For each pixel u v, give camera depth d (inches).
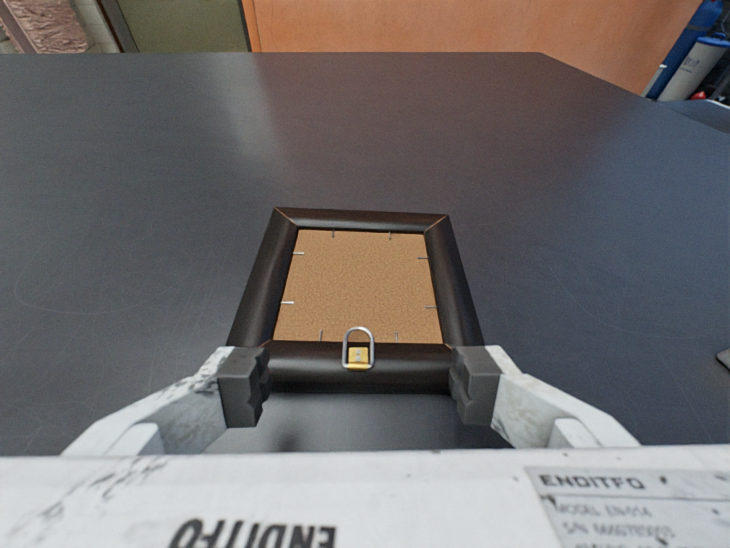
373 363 5.04
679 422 5.33
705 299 7.32
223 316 6.24
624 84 33.94
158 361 5.53
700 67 94.02
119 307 6.24
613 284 7.48
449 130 13.01
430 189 9.85
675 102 85.13
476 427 5.09
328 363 5.11
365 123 12.99
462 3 24.04
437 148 11.82
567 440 2.36
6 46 42.90
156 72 15.79
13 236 7.40
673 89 100.41
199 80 15.35
